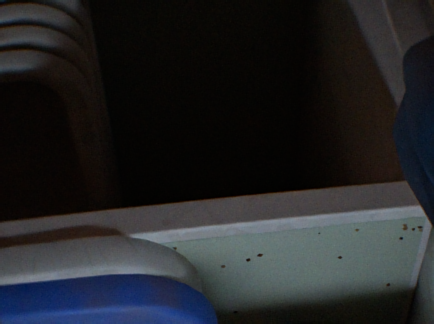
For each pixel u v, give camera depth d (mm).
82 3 635
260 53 821
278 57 828
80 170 716
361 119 620
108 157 690
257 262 479
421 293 514
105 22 764
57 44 579
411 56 75
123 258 438
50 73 567
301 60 836
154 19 770
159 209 455
